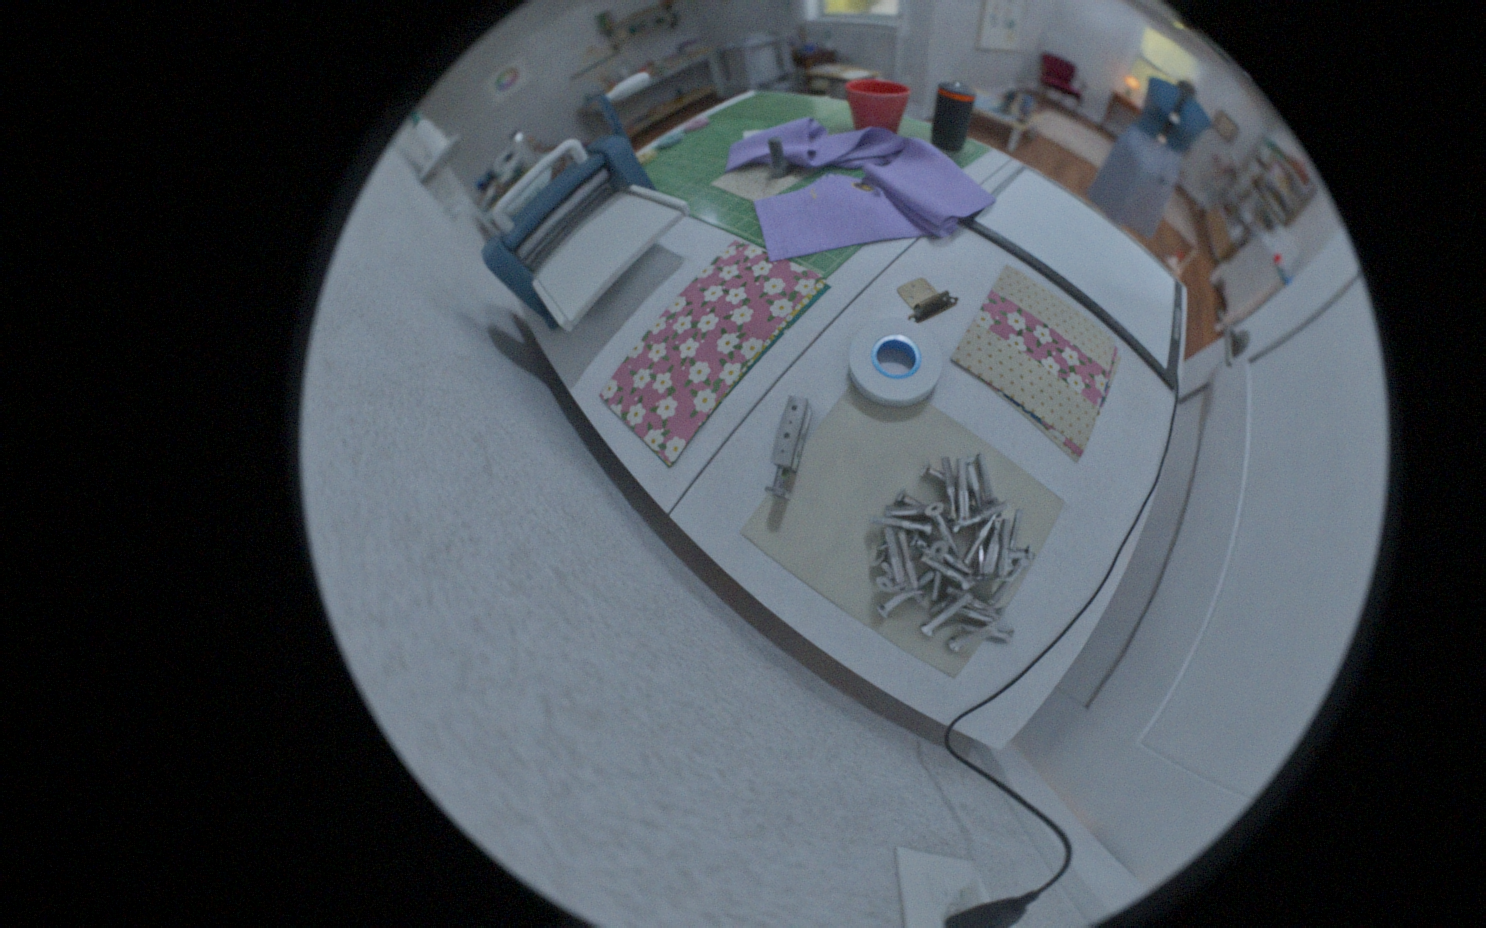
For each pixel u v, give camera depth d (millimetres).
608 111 220
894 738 248
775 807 102
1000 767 234
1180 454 419
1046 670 235
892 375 287
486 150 865
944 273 338
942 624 252
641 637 173
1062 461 284
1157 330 314
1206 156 1287
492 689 53
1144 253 354
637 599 208
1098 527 267
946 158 353
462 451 134
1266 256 683
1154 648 248
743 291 332
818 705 242
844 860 76
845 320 324
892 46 1299
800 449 277
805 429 280
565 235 321
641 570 249
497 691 55
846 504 280
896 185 337
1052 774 225
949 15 903
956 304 326
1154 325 316
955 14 902
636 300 344
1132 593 367
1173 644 221
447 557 76
